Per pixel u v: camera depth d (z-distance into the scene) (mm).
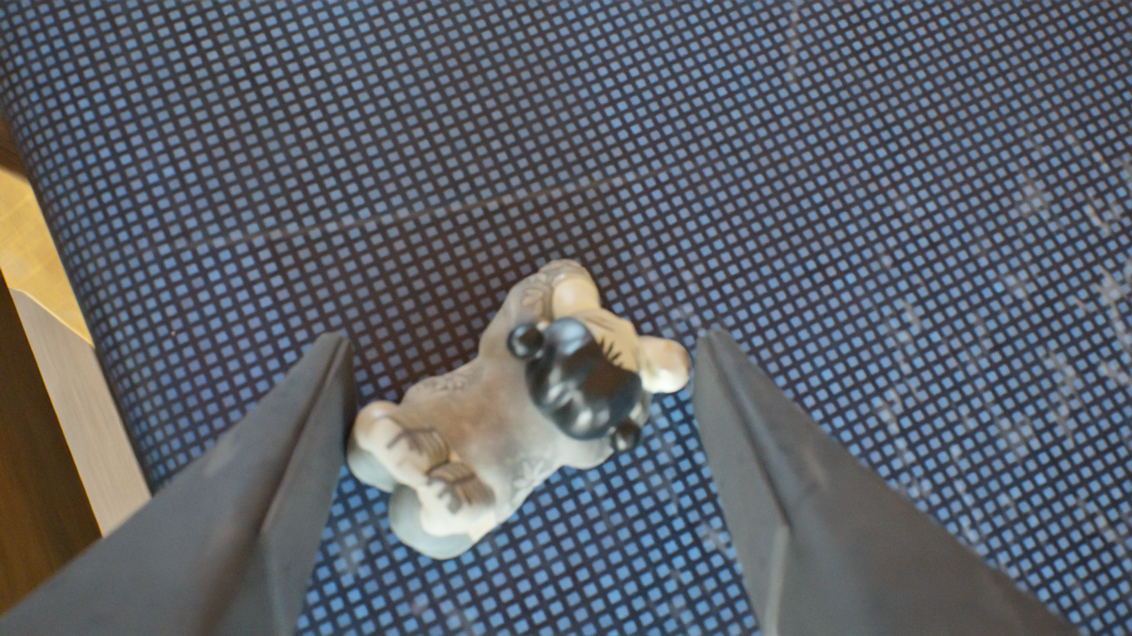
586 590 151
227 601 90
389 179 168
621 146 174
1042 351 168
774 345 165
